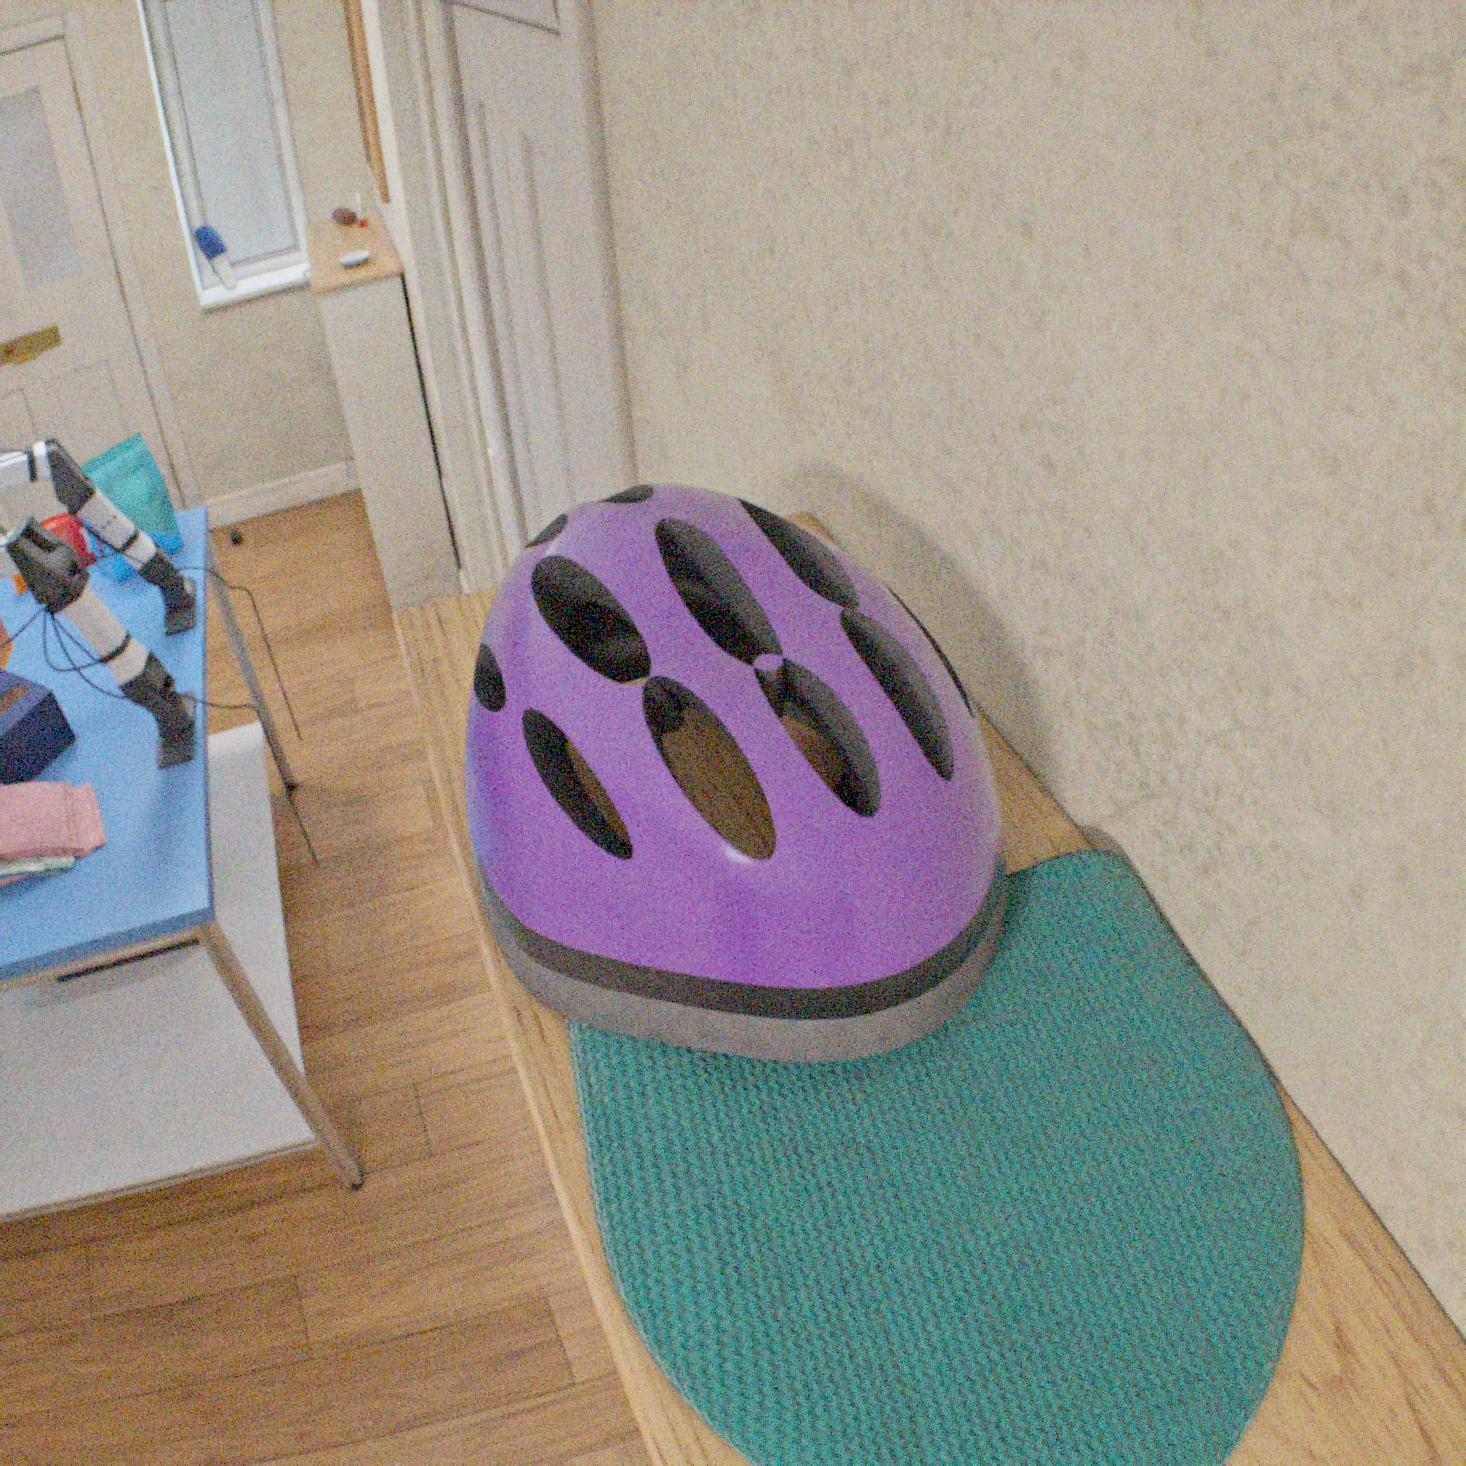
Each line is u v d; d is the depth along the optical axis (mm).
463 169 1444
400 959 2676
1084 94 297
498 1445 1815
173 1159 2012
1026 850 423
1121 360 328
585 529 375
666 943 320
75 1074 2155
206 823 1785
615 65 708
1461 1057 259
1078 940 373
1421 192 202
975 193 371
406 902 2810
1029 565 416
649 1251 307
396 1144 2301
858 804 332
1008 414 399
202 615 2230
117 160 3305
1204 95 253
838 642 340
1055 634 413
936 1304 289
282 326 3932
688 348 737
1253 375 276
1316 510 269
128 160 3322
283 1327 1979
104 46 3040
